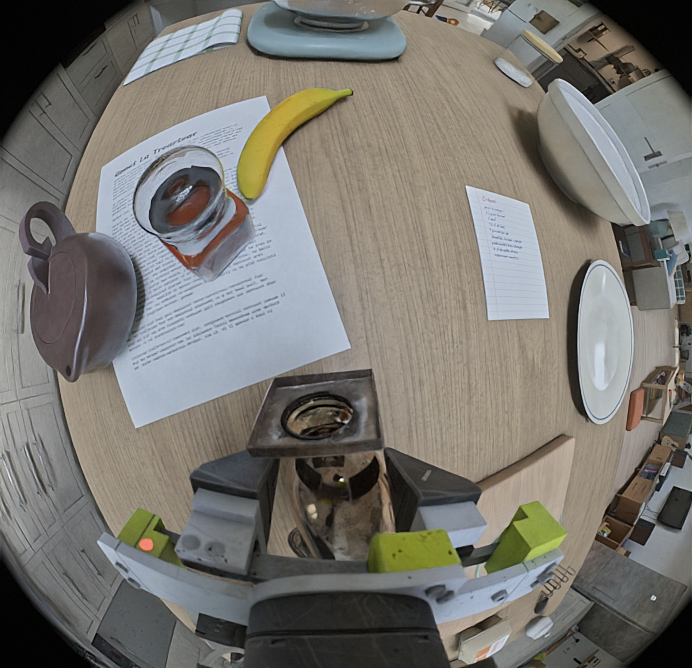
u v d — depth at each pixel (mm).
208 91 170
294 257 206
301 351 210
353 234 217
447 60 243
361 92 213
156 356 181
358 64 210
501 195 254
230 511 68
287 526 209
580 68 799
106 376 167
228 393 197
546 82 1312
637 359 1927
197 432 191
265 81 186
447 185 237
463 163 243
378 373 224
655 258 1195
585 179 205
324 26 154
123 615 402
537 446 276
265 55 180
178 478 185
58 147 366
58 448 603
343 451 94
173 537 63
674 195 662
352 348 219
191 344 189
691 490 1092
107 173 149
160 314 181
